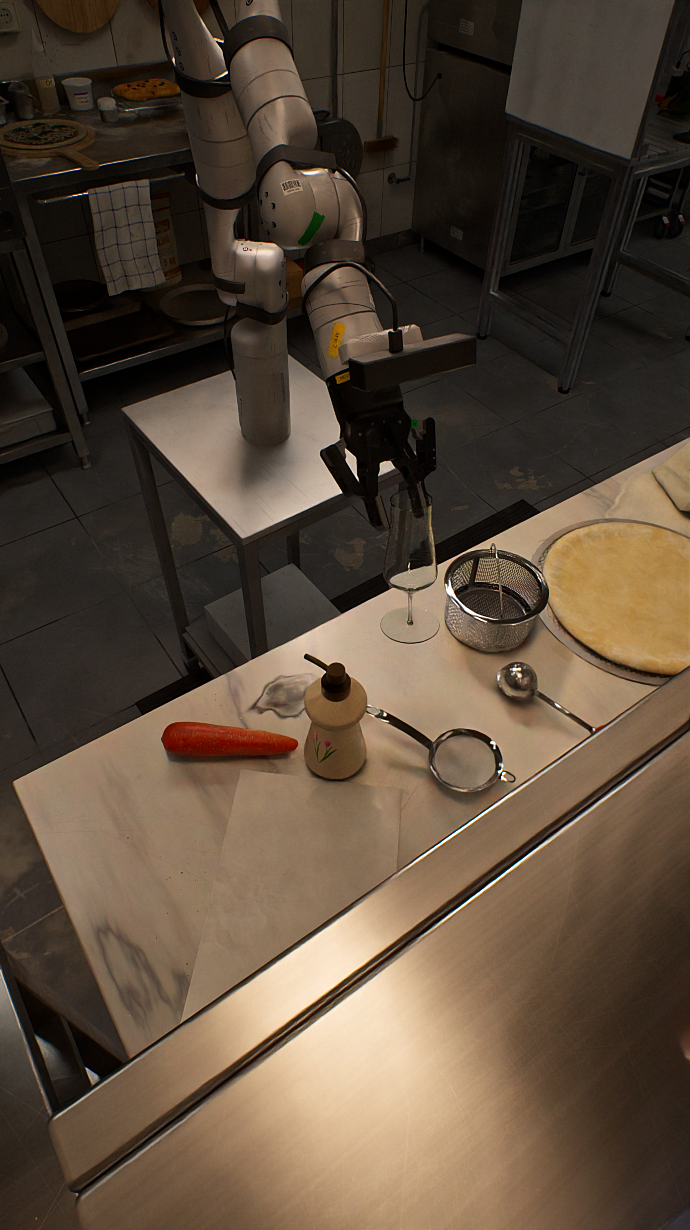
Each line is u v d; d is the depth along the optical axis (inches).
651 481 47.73
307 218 27.69
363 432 29.72
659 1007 12.36
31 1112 24.39
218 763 33.27
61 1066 35.96
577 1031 12.09
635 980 12.64
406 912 13.32
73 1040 37.43
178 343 109.07
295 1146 10.99
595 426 112.01
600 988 12.54
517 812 14.68
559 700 36.00
